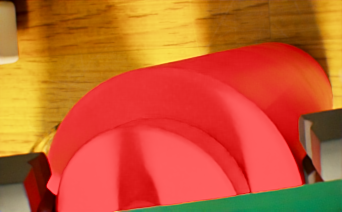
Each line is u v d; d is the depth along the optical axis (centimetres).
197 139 9.9
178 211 5.5
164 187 9.9
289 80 15.4
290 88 14.5
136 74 11.0
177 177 9.8
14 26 27.5
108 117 11.2
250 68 13.6
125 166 10.0
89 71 28.7
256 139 10.4
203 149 9.7
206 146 9.9
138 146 9.9
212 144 10.2
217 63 12.6
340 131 9.2
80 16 28.5
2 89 30.3
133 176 10.0
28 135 30.2
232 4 26.2
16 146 30.5
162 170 9.9
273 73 14.6
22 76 29.9
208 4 26.5
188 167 9.7
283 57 19.0
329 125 9.6
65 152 11.6
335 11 24.8
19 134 30.4
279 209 5.1
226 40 26.4
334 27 24.9
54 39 29.0
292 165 10.4
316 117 10.0
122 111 11.1
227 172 9.7
